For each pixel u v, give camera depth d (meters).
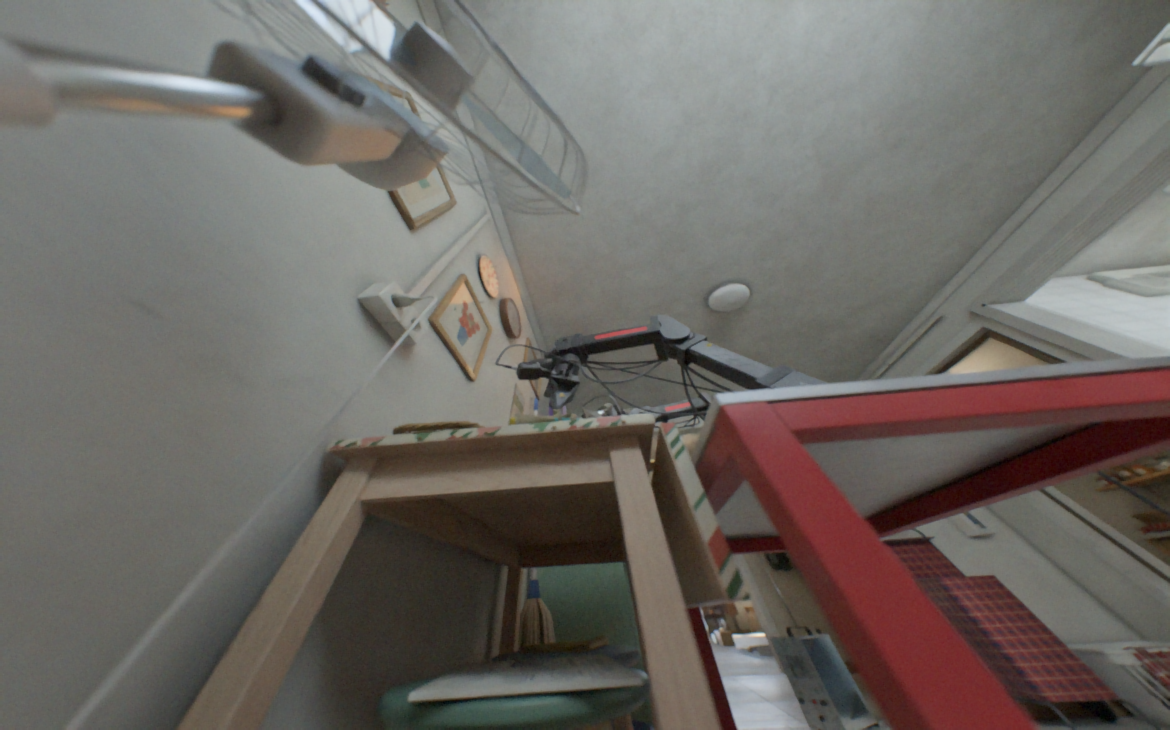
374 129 0.241
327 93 0.203
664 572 0.280
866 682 0.152
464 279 1.026
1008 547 1.986
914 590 0.156
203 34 0.361
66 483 0.220
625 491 0.348
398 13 0.901
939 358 2.314
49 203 0.233
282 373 0.387
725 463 0.294
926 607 0.151
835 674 1.540
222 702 0.240
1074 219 1.553
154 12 0.318
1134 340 1.549
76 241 0.243
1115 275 2.015
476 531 0.709
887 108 1.379
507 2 1.098
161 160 0.303
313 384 0.427
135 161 0.284
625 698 0.303
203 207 0.332
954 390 0.261
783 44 1.209
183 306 0.301
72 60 0.105
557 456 0.408
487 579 0.859
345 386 0.481
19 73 0.090
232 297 0.345
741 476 0.324
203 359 0.310
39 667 0.199
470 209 1.274
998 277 1.868
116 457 0.244
